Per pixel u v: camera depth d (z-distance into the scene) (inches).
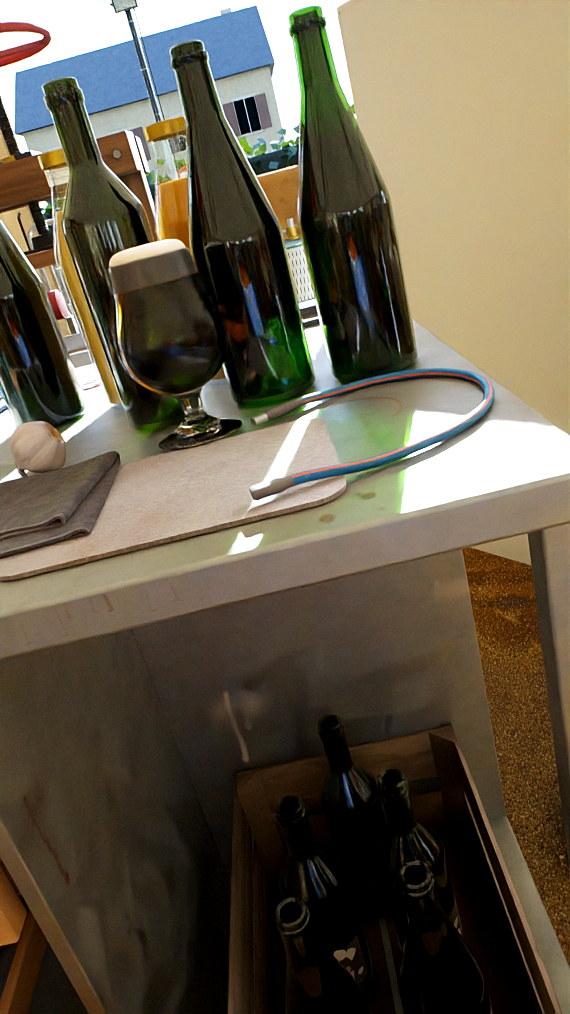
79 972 21.77
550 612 17.59
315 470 18.05
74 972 21.76
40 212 92.05
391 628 35.46
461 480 16.71
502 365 63.84
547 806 46.23
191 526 17.71
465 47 53.97
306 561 16.19
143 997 25.65
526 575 70.38
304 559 16.17
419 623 35.43
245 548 16.23
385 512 16.16
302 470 19.32
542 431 18.17
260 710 36.99
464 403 21.53
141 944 26.62
